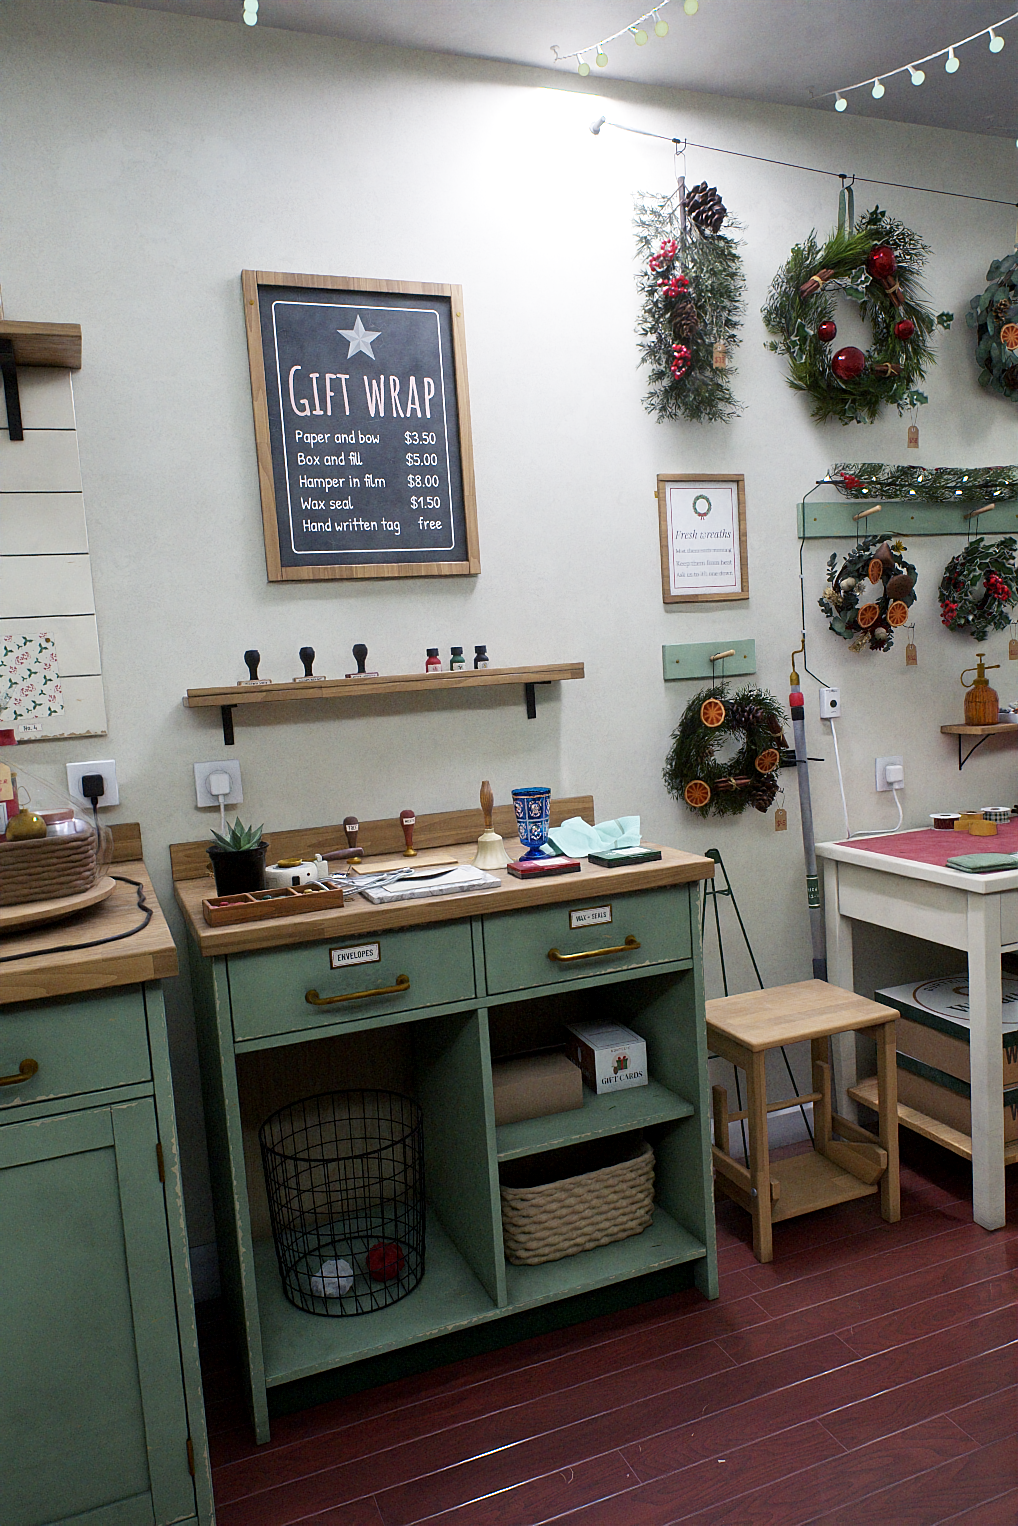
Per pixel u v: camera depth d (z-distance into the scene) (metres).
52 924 1.515
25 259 1.897
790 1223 2.280
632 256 2.325
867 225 2.392
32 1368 1.362
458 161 2.169
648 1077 2.153
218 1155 1.872
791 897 2.603
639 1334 1.943
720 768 2.502
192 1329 1.426
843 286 2.529
